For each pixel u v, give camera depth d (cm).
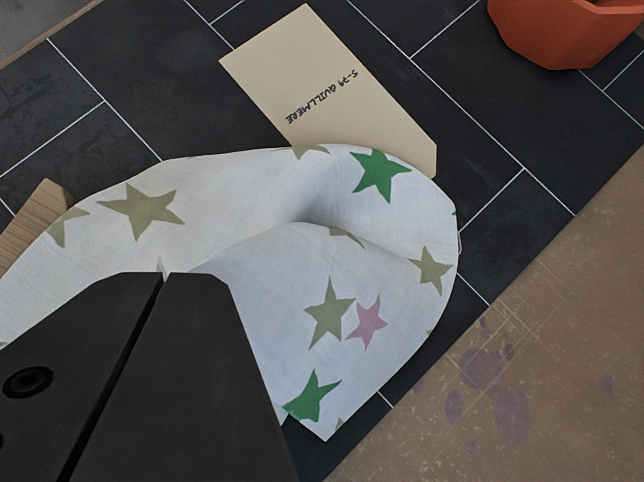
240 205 21.2
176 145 26.5
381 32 29.2
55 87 26.8
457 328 25.5
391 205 26.1
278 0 29.1
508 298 26.1
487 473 24.0
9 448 8.3
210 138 26.8
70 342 10.5
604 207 27.8
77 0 134.2
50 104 26.5
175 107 27.0
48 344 10.5
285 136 27.0
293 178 22.1
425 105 28.3
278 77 27.8
